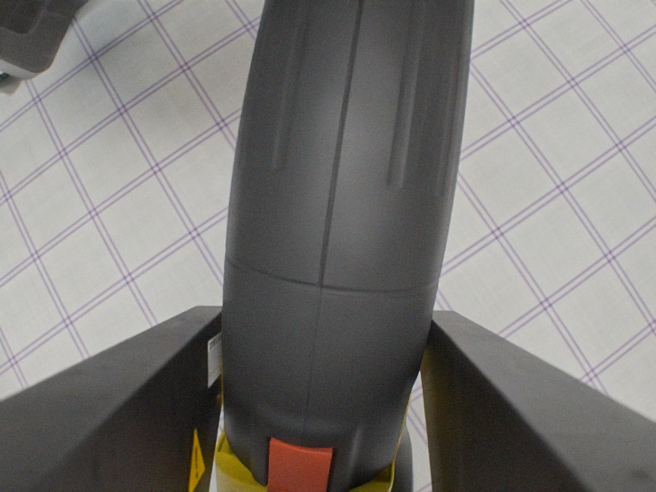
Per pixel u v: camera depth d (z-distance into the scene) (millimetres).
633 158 191
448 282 191
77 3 102
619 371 181
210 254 199
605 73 196
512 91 198
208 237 200
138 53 214
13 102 216
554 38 200
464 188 195
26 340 201
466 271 191
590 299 185
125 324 198
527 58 200
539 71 198
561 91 197
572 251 188
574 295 186
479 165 195
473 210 193
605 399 50
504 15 203
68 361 198
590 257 187
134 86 211
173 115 208
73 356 198
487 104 198
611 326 183
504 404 52
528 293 188
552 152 194
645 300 183
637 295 184
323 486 83
